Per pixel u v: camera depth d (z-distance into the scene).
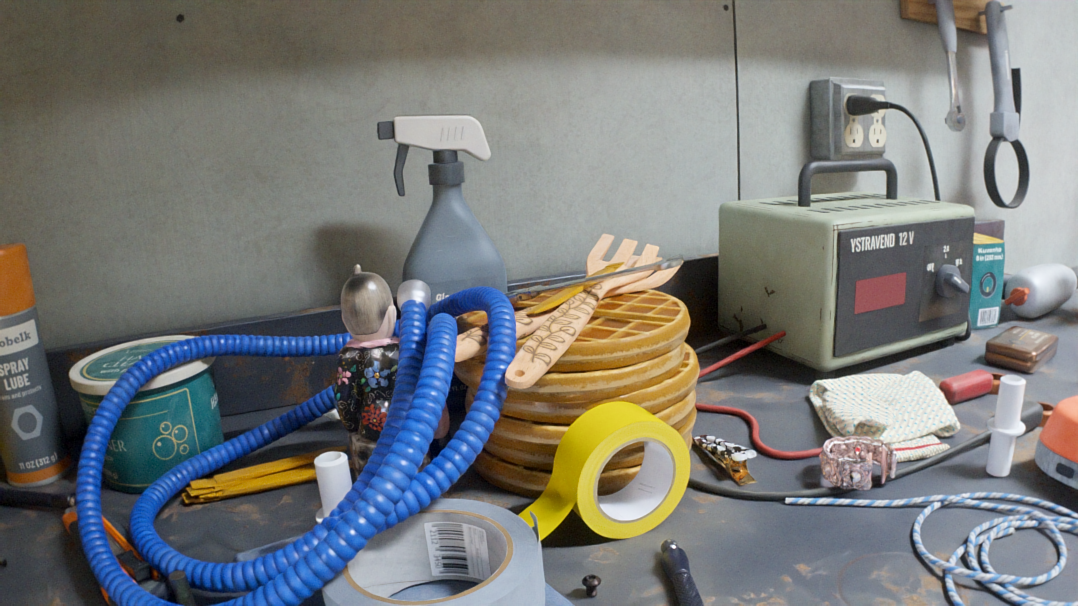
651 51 0.776
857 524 0.429
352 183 0.682
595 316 0.529
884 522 0.427
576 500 0.419
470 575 0.391
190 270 0.637
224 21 0.599
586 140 0.768
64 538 0.431
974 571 0.356
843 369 0.704
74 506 0.459
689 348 0.562
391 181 0.697
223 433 0.619
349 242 0.693
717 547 0.421
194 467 0.502
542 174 0.757
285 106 0.640
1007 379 0.455
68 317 0.596
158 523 0.461
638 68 0.774
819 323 0.652
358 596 0.311
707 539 0.431
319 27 0.636
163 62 0.585
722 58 0.813
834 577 0.378
